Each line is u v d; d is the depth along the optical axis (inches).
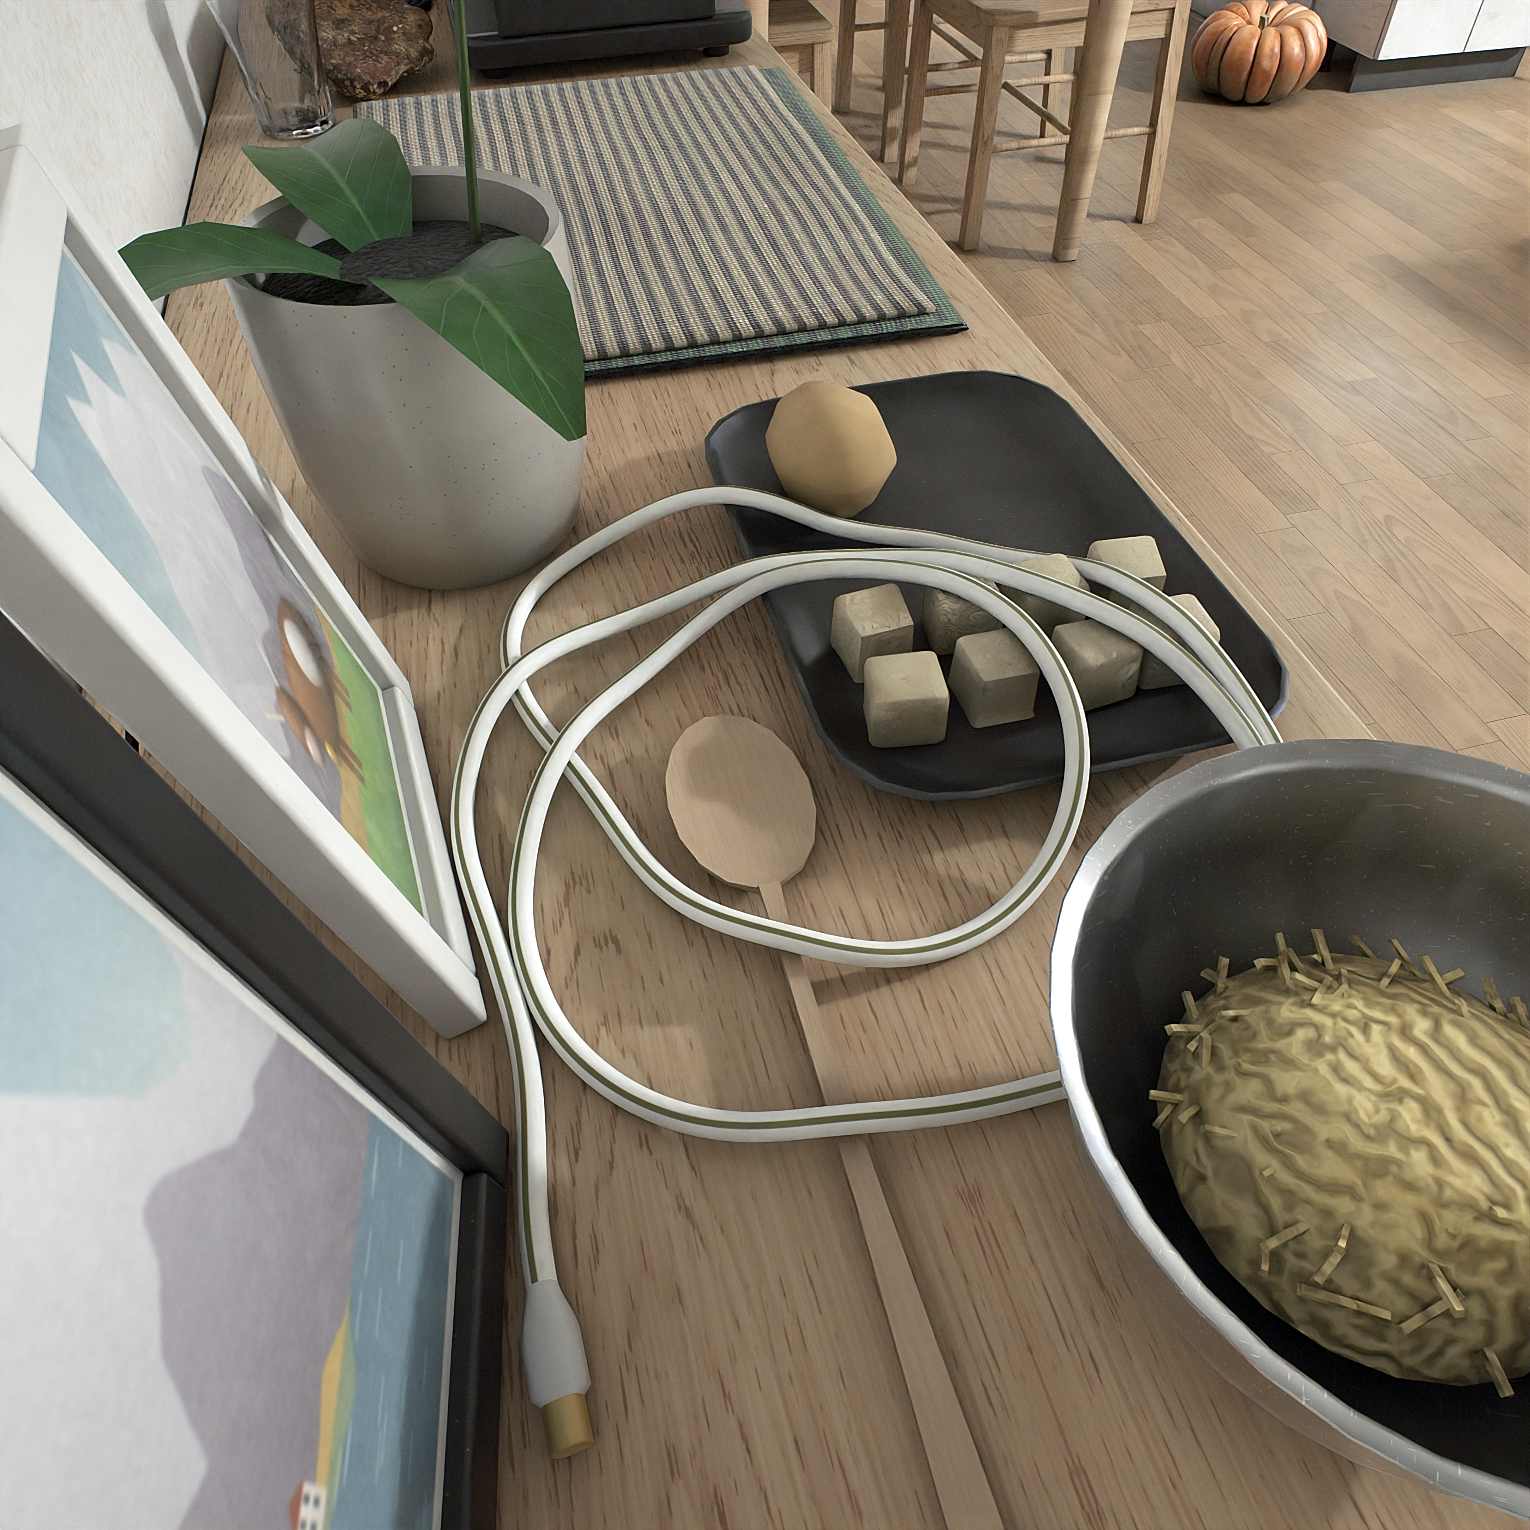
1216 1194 9.57
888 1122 11.11
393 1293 8.93
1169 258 96.24
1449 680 60.88
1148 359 84.63
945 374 20.59
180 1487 6.17
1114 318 89.06
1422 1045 9.60
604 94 31.85
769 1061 12.19
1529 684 60.58
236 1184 7.30
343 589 14.46
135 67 26.17
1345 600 65.49
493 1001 12.74
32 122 19.01
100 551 8.22
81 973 6.36
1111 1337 10.27
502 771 15.10
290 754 10.46
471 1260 10.14
